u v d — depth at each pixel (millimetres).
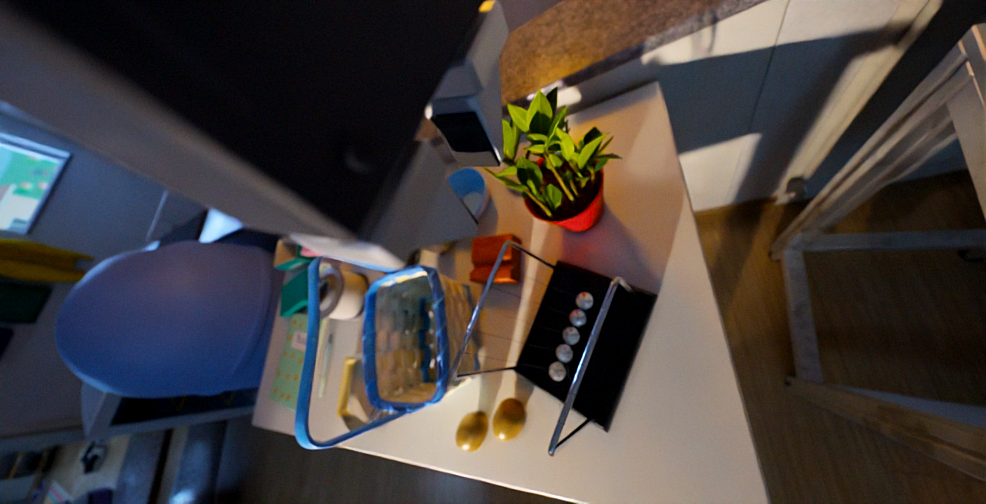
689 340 332
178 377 757
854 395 487
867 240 697
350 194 50
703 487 294
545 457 374
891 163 405
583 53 449
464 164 124
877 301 753
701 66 449
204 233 1170
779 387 799
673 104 520
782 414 782
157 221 1741
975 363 655
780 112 543
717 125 573
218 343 789
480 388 446
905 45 408
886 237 683
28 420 1831
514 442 398
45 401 1891
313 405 632
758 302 869
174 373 746
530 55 506
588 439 355
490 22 89
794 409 774
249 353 846
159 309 715
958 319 683
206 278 790
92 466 3320
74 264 2078
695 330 332
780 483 751
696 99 510
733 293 905
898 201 783
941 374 674
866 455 695
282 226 55
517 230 491
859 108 514
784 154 665
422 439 472
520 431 375
